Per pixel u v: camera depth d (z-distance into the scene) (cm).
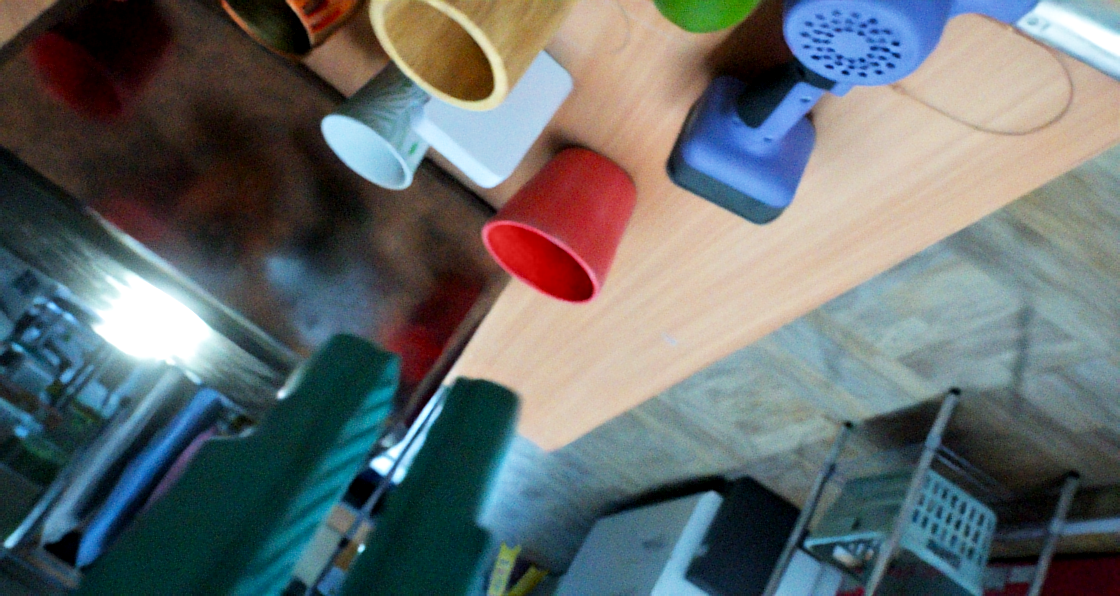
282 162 87.8
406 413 85.1
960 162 58.4
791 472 324.0
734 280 83.5
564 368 123.0
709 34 60.7
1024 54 49.9
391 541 11.4
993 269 187.6
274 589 11.7
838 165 64.4
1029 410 220.6
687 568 344.7
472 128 67.1
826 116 61.2
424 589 10.8
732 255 80.4
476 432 13.7
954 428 244.6
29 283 564.9
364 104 72.1
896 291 210.0
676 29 61.9
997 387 219.7
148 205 81.6
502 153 67.8
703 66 63.4
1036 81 50.9
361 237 88.7
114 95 83.4
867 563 256.9
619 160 77.6
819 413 277.3
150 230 81.1
